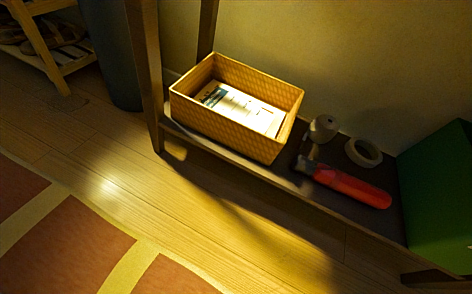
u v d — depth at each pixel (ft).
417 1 1.369
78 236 1.628
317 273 1.817
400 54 1.597
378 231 1.555
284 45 1.922
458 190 1.363
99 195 1.871
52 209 1.709
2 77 2.495
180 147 2.362
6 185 1.754
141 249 1.655
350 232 2.117
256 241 1.885
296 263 1.835
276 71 2.131
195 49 2.374
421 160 1.769
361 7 1.510
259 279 1.704
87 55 2.578
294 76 2.084
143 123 2.474
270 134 1.895
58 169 1.944
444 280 1.581
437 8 1.352
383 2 1.442
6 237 1.545
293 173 1.738
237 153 1.755
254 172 1.690
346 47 1.720
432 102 1.722
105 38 1.810
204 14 1.846
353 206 1.649
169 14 2.215
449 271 1.476
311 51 1.857
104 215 1.756
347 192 1.611
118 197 1.892
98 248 1.604
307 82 2.068
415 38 1.498
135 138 2.321
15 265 1.459
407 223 1.605
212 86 2.169
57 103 2.413
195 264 1.683
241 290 1.634
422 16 1.406
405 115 1.882
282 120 2.100
